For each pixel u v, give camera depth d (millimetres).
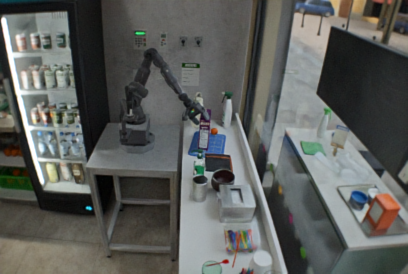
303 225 1689
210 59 2315
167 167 1660
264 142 2327
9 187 2429
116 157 1717
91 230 2281
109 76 2369
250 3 1768
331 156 1812
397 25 19294
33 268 1895
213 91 2460
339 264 1250
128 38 2210
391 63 447
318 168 1688
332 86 672
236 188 1317
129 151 1754
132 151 1754
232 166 1630
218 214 1307
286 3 1770
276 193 2260
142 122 1733
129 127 1690
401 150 422
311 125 4179
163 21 2150
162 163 1691
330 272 1295
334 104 663
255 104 2104
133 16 2122
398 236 1205
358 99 557
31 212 2380
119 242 2201
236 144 1850
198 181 1392
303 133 2069
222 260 1084
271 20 1790
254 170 1499
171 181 1673
